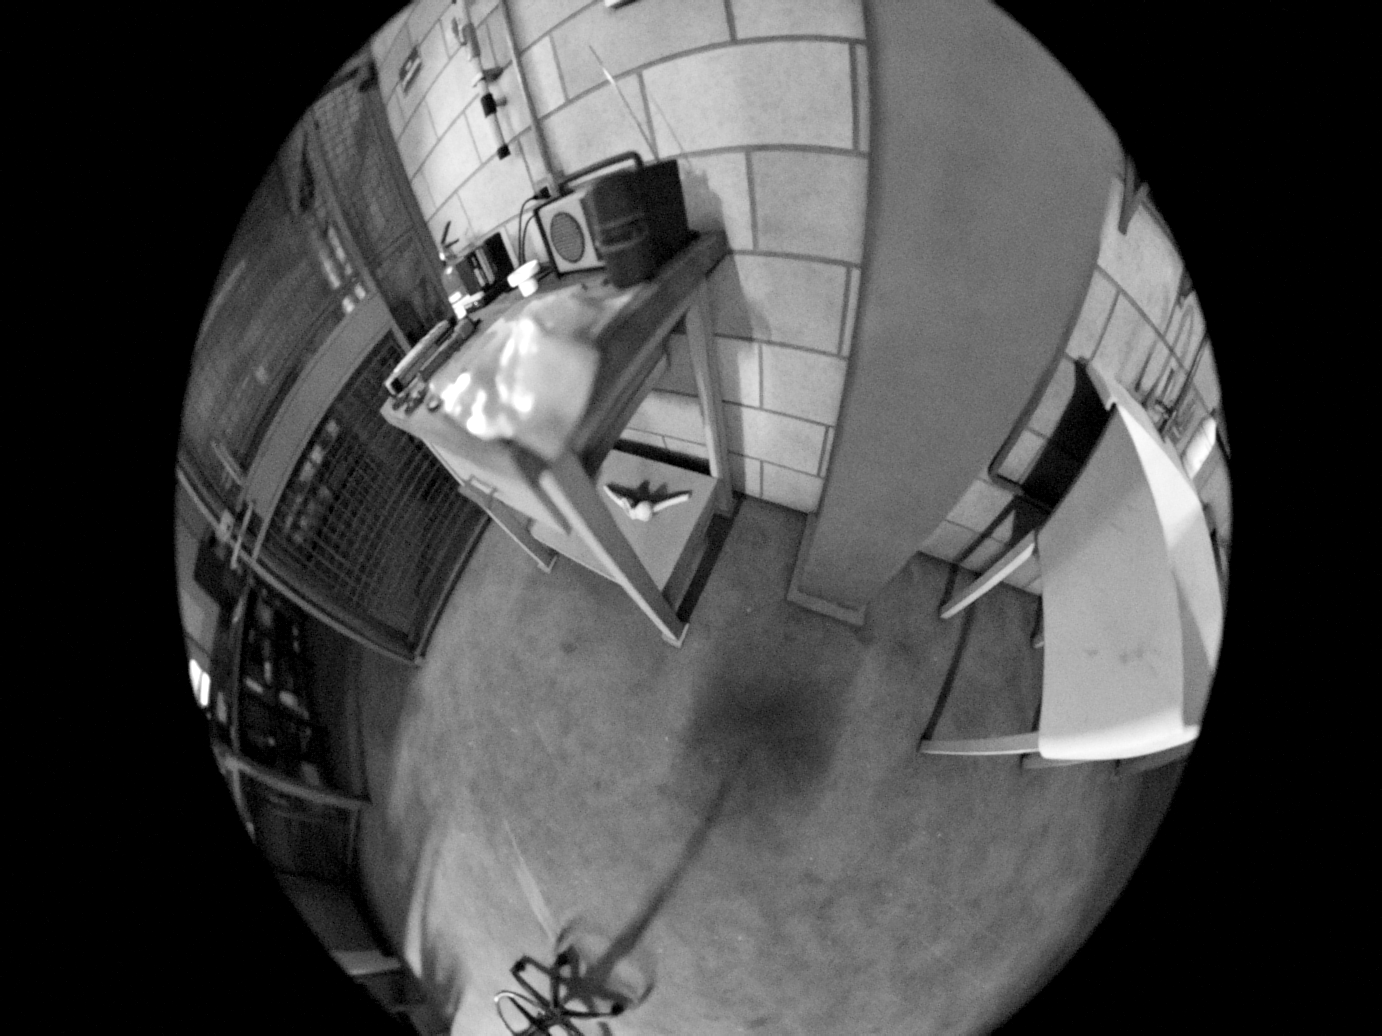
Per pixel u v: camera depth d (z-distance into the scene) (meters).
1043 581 0.391
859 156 0.319
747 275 0.602
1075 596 0.279
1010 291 0.152
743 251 0.564
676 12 0.169
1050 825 0.344
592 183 0.286
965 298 0.188
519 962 0.407
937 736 0.703
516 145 0.437
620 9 0.158
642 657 1.004
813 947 0.449
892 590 0.966
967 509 0.757
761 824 0.699
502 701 0.972
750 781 0.769
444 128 0.346
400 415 0.435
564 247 0.489
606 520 0.503
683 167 0.450
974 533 0.807
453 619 1.177
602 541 0.505
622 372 0.446
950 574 0.941
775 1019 0.292
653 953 0.494
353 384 0.937
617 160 0.352
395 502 1.763
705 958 0.477
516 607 1.163
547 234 0.476
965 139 0.085
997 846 0.425
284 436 0.363
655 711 0.912
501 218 0.636
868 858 0.575
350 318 0.511
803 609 0.998
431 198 0.570
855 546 0.628
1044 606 0.371
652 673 0.974
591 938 0.519
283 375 0.320
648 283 0.420
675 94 0.323
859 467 0.442
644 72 0.288
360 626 0.795
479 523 1.437
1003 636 0.777
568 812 0.763
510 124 0.383
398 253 0.816
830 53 0.183
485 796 0.783
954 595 0.902
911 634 0.881
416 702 0.981
